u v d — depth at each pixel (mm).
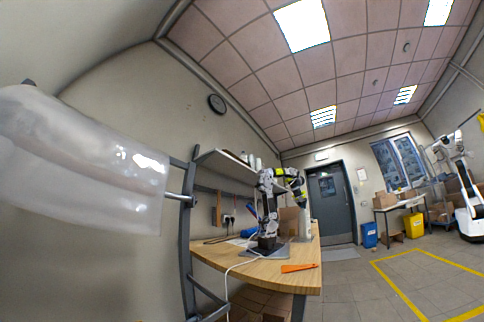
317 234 627
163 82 630
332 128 2138
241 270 283
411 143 921
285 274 234
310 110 1773
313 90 1372
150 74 520
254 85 1419
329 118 1917
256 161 1264
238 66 1134
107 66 220
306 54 875
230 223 954
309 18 452
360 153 1853
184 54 844
